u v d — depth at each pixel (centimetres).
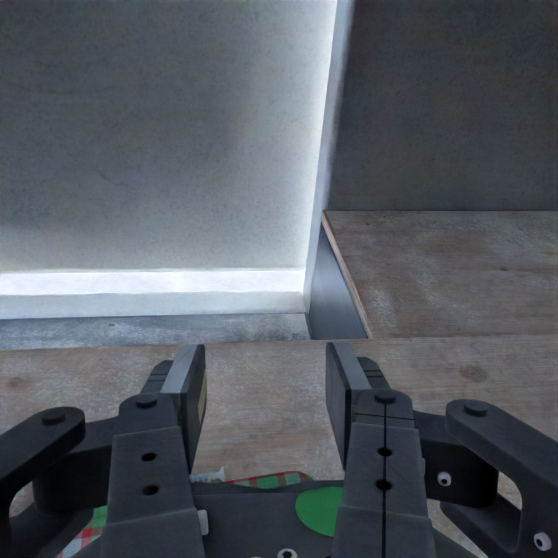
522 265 46.8
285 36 50.2
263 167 57.7
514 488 27.3
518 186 55.3
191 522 6.5
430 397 32.4
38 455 9.5
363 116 48.9
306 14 49.3
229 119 54.2
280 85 52.8
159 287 145.5
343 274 45.5
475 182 54.5
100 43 48.7
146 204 58.8
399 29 44.8
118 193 57.6
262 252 64.3
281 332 58.3
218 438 28.8
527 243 50.4
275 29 49.7
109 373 32.4
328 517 7.8
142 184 57.3
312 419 30.3
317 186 55.9
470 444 10.2
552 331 38.9
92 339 55.4
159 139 54.6
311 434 29.4
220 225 61.4
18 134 52.7
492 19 45.2
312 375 33.3
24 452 9.5
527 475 8.9
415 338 37.2
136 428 10.3
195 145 55.4
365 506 7.1
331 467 27.7
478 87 48.6
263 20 49.1
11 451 9.5
